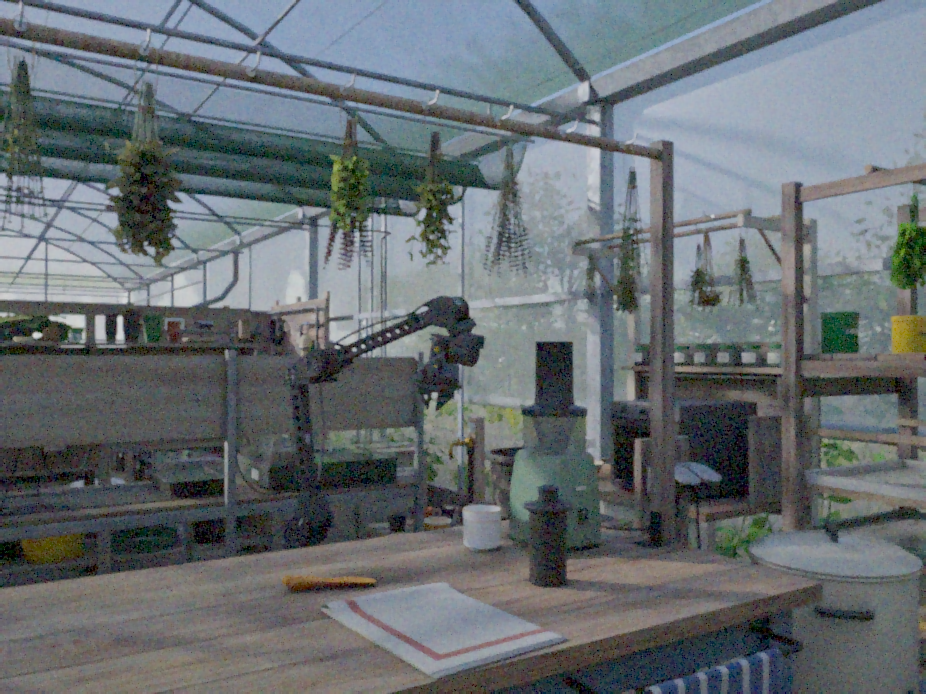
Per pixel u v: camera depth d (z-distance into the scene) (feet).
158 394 8.479
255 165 13.108
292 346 24.162
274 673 3.393
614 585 4.706
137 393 8.365
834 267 9.652
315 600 4.407
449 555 5.408
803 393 7.293
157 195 3.757
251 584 4.714
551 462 5.520
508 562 5.227
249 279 29.827
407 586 4.678
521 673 3.561
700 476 6.093
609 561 5.257
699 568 5.087
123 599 4.419
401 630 3.874
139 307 15.901
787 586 4.691
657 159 5.786
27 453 13.069
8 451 12.923
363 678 3.342
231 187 13.479
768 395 9.811
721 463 9.085
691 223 9.331
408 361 10.118
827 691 5.467
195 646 3.706
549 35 12.539
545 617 4.127
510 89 14.422
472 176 12.479
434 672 3.366
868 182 6.693
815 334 9.213
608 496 9.418
